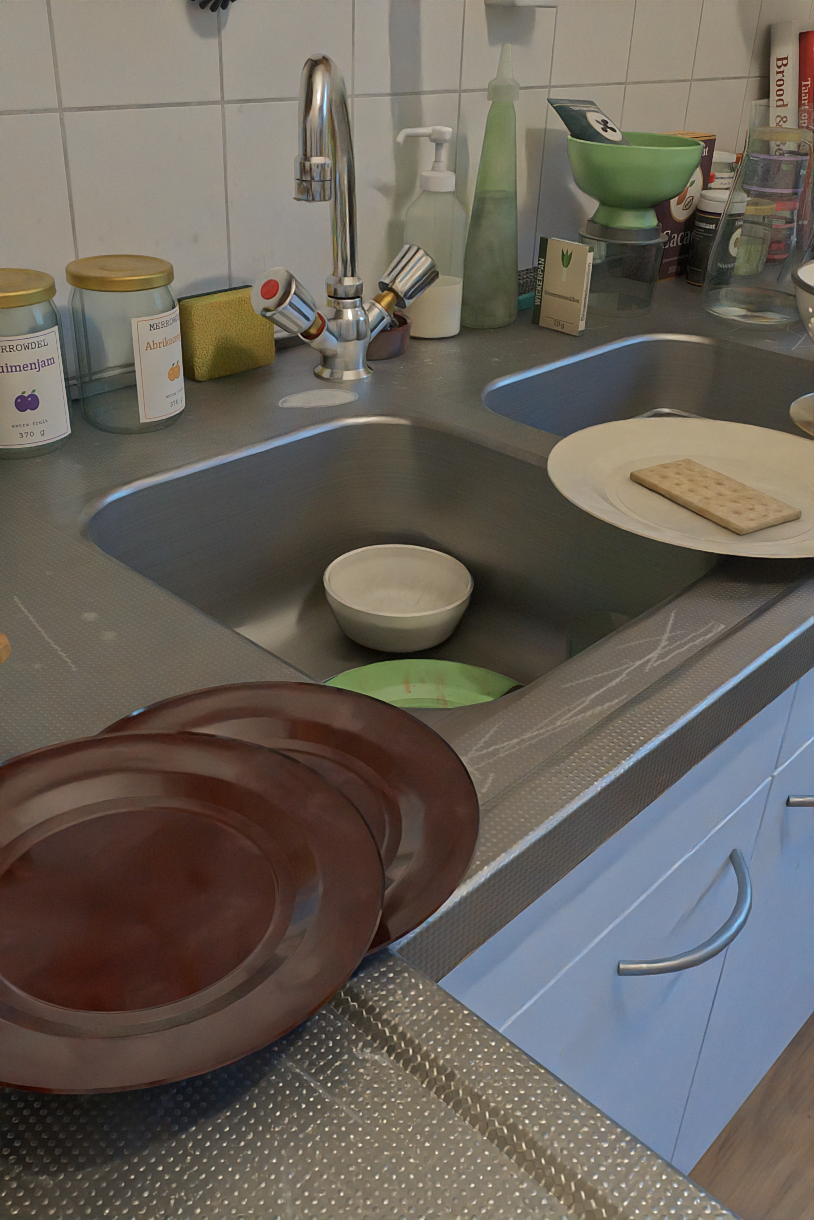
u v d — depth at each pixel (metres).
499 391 0.973
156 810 0.418
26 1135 0.321
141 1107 0.331
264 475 0.825
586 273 1.069
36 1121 0.325
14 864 0.386
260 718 0.486
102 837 0.402
